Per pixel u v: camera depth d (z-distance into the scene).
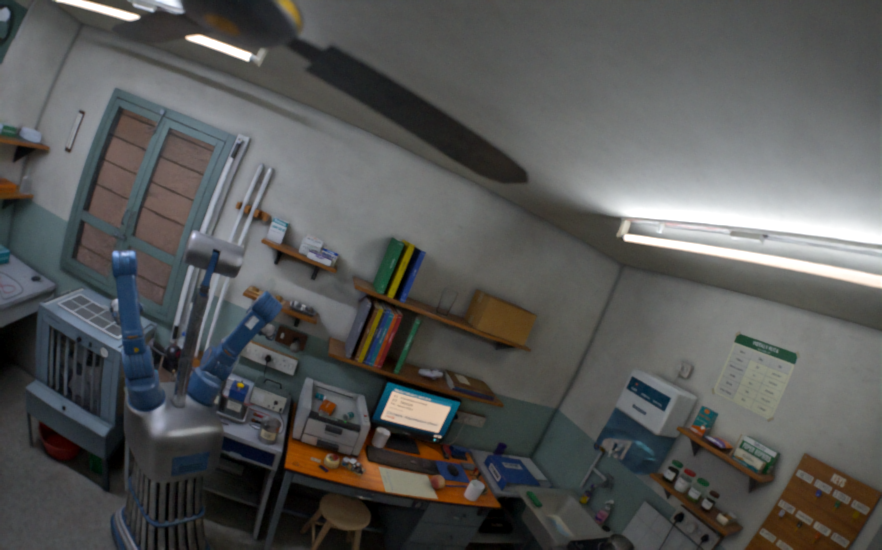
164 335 1.827
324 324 2.122
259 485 1.965
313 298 2.083
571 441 2.429
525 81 0.830
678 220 1.233
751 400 1.407
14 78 0.942
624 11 0.457
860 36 0.214
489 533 2.203
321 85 1.463
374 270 2.165
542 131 1.084
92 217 1.560
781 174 0.602
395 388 2.132
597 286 2.643
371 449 1.965
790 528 0.896
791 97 0.401
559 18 0.549
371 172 2.079
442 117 0.571
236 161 1.808
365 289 1.906
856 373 0.943
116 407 1.338
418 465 2.012
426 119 0.595
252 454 1.514
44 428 1.177
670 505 1.531
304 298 2.067
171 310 1.802
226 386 1.791
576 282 2.581
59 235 1.503
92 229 1.577
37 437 1.129
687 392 1.721
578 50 0.618
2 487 0.680
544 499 2.046
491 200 2.310
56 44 1.164
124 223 1.643
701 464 1.500
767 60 0.372
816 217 0.641
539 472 2.477
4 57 0.788
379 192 2.109
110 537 1.001
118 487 1.322
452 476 2.048
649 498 1.669
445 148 0.695
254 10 0.345
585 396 2.512
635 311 2.412
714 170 0.770
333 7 0.770
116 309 1.132
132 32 0.542
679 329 2.017
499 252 2.375
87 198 1.538
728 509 1.233
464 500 1.838
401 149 2.108
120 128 1.623
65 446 1.257
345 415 1.873
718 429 1.509
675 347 1.993
